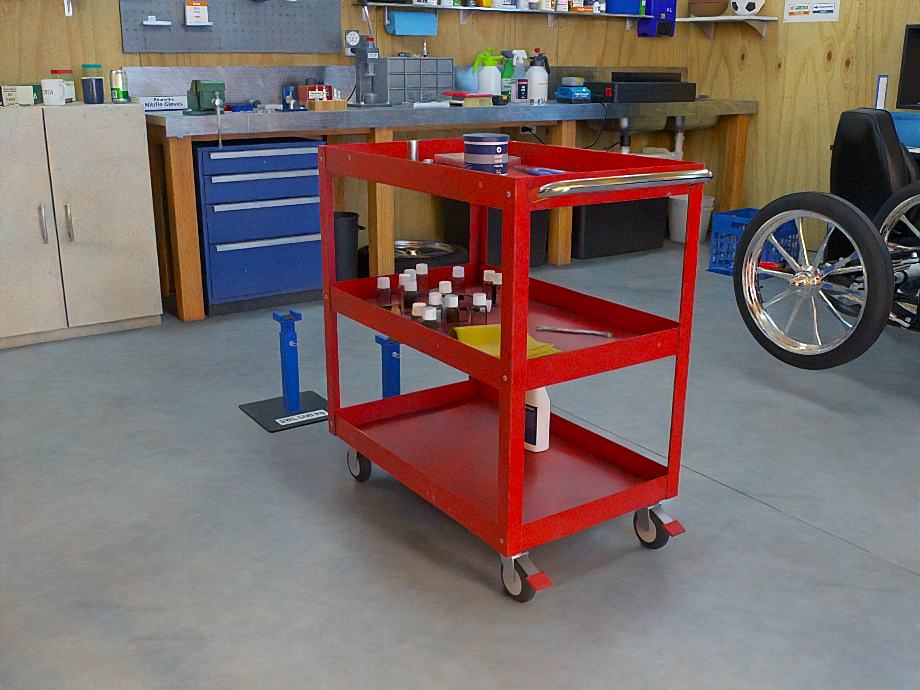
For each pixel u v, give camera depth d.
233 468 2.462
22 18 3.689
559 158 2.176
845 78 4.980
